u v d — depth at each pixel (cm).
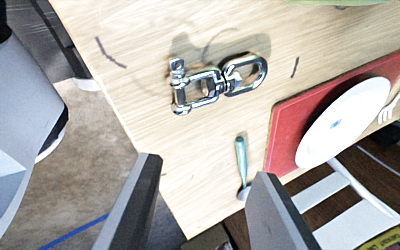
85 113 100.5
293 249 5.7
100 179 129.6
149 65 18.5
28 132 24.2
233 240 239.5
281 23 22.0
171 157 27.0
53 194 120.8
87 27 14.9
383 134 266.5
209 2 17.5
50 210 126.9
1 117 21.4
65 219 137.0
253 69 24.1
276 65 25.3
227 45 20.7
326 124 38.2
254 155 36.0
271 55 24.0
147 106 20.9
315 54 27.2
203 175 32.8
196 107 21.6
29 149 23.8
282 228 6.4
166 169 28.0
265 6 20.0
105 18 15.0
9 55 23.1
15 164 21.8
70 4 13.7
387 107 48.3
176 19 17.2
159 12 16.3
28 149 23.7
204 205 38.8
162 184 29.5
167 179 29.4
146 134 22.9
